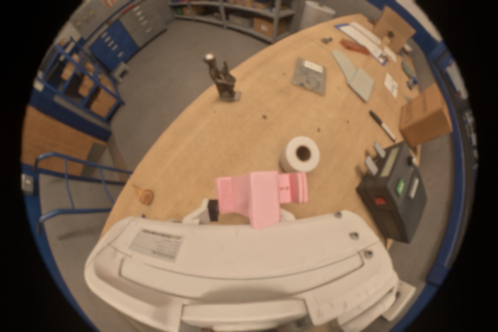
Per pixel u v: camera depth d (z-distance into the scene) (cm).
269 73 30.9
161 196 26.0
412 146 24.6
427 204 15.1
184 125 28.8
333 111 28.6
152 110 132.8
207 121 28.8
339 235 7.1
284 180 17.6
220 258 6.2
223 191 14.2
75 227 27.2
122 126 131.8
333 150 26.8
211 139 28.0
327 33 36.1
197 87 135.3
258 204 8.6
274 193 9.4
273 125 28.1
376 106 29.0
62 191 27.8
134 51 155.5
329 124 28.0
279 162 26.7
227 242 7.3
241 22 135.2
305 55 32.4
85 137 87.9
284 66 31.4
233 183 14.3
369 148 26.7
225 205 14.0
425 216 14.0
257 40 150.0
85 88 68.9
